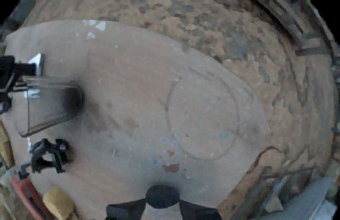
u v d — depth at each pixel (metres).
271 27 0.643
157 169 0.177
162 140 0.165
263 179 0.931
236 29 0.717
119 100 0.152
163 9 0.693
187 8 0.684
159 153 0.170
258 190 1.066
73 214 0.214
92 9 0.646
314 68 0.660
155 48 0.135
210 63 0.139
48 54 0.126
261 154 1.017
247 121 0.158
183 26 0.740
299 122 0.924
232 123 0.159
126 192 0.191
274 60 0.763
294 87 0.814
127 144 0.167
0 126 0.146
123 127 0.161
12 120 0.158
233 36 0.741
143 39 0.131
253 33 0.708
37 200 0.213
